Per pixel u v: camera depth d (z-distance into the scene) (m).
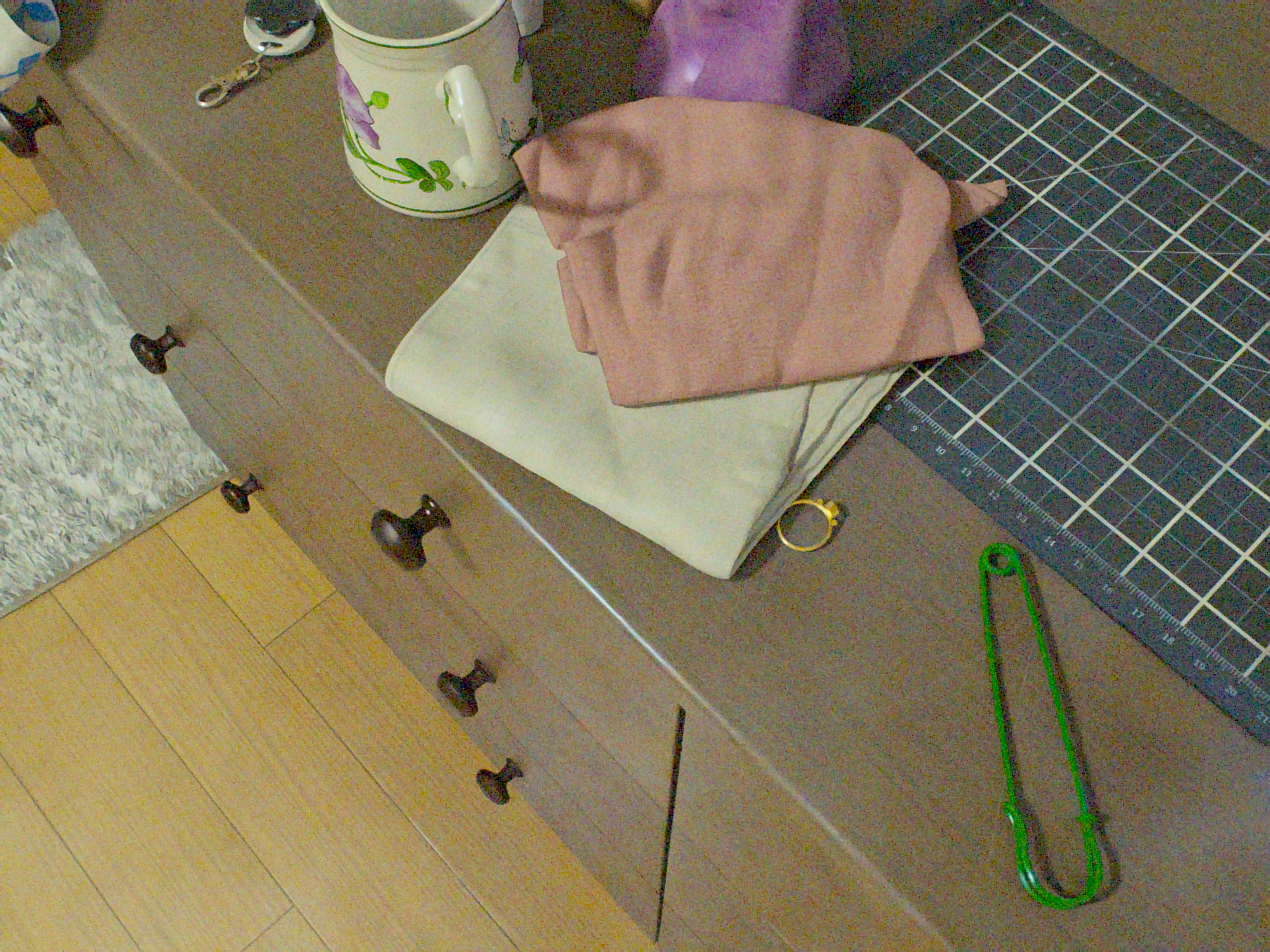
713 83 0.516
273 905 1.182
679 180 0.505
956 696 0.426
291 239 0.517
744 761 0.425
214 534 1.363
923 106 0.548
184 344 0.932
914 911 0.394
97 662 1.294
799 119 0.505
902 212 0.480
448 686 0.792
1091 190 0.526
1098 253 0.511
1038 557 0.449
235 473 1.245
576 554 0.451
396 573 0.846
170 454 1.373
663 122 0.508
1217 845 0.403
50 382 1.427
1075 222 0.518
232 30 0.574
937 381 0.482
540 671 0.673
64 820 1.219
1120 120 0.545
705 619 0.439
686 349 0.464
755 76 0.507
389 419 0.566
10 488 1.362
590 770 0.751
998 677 0.429
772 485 0.446
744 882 0.614
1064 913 0.393
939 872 0.399
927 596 0.443
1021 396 0.479
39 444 1.387
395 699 1.276
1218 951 0.388
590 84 0.558
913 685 0.428
